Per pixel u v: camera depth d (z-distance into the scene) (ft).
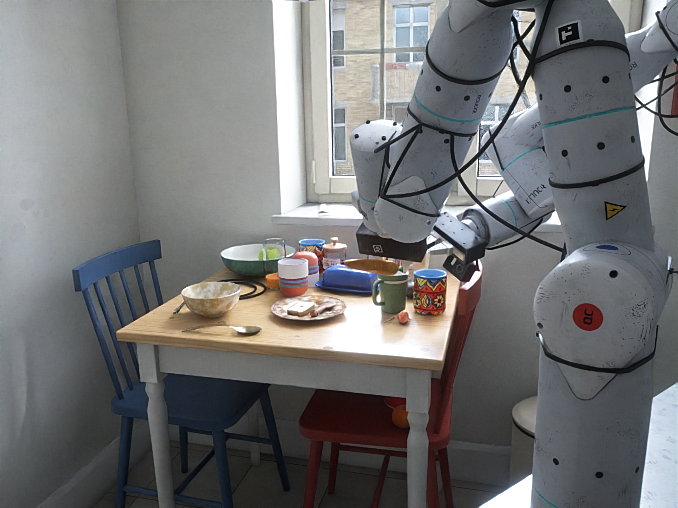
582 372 2.061
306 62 6.877
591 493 2.178
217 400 5.398
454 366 4.560
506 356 6.179
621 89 2.132
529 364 6.135
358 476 6.695
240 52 6.147
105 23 6.216
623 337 1.957
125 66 6.523
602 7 2.151
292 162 6.731
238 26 6.088
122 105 6.560
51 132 5.531
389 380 4.177
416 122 2.692
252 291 5.398
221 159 6.488
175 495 5.405
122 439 5.460
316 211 6.619
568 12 2.164
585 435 2.138
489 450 6.439
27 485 5.435
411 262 3.878
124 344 6.794
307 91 6.955
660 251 2.345
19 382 5.287
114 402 5.399
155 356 4.612
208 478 6.712
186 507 6.223
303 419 5.034
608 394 2.074
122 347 6.759
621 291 1.931
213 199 6.628
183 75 6.371
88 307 5.230
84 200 6.020
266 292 5.433
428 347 4.098
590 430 2.126
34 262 5.397
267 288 5.556
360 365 4.208
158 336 4.429
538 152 4.033
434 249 4.028
